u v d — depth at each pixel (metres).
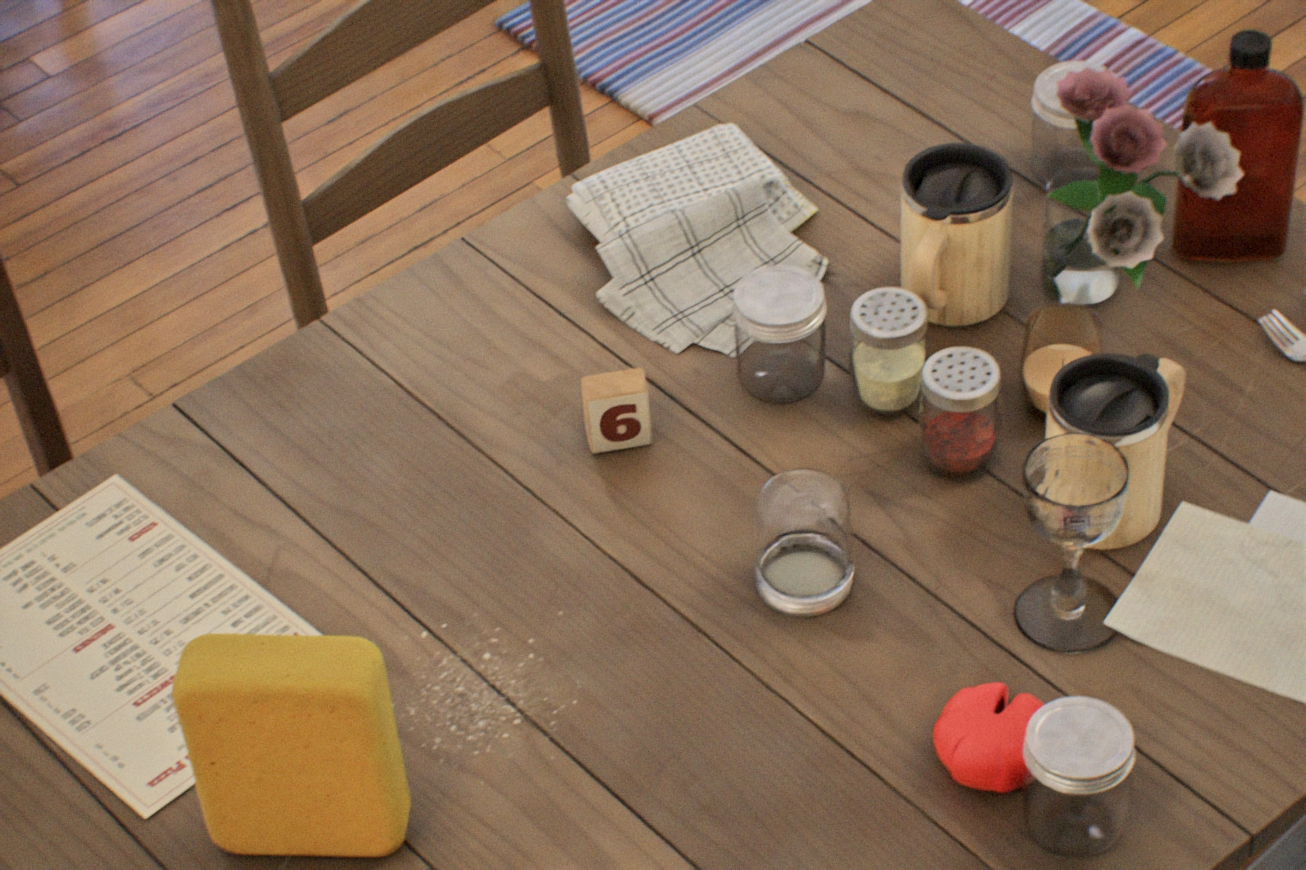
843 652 2.239
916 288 2.417
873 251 2.564
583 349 2.496
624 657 2.248
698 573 2.305
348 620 2.291
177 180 3.892
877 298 2.385
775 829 2.123
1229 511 2.320
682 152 2.611
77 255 3.795
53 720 2.233
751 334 2.381
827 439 2.403
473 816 2.147
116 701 2.244
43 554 2.358
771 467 2.384
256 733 2.028
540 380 2.472
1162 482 2.292
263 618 2.295
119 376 3.628
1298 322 2.470
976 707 2.130
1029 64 2.738
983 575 2.287
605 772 2.169
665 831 2.127
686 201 2.560
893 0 2.820
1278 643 2.220
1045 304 2.504
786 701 2.210
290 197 2.810
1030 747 2.042
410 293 2.559
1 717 2.241
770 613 2.271
